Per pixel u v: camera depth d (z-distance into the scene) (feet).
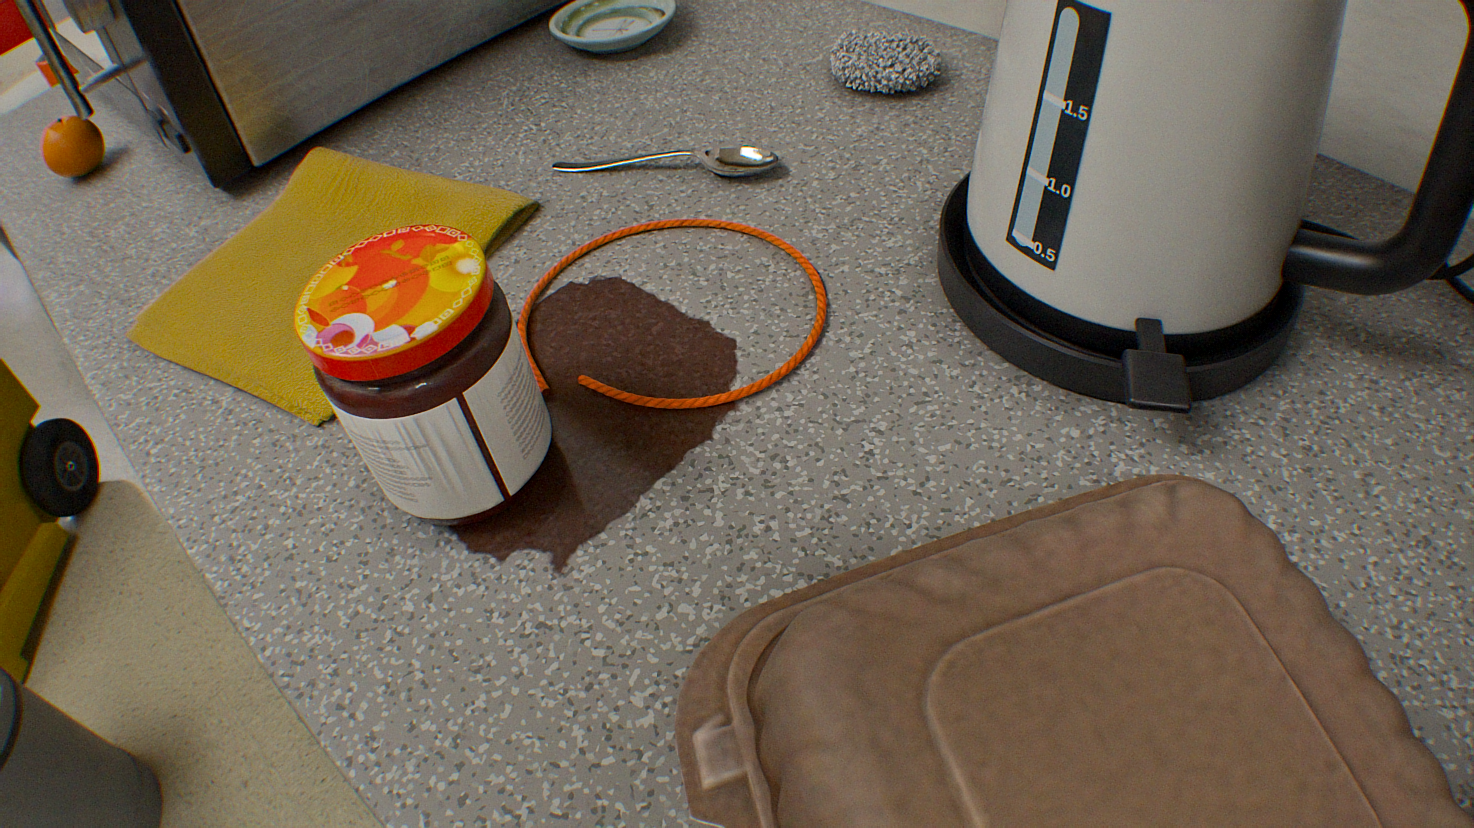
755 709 0.838
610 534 1.153
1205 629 0.712
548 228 1.620
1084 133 1.028
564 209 1.656
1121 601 0.741
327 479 1.259
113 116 2.301
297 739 4.069
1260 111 0.931
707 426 1.260
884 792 0.662
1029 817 0.627
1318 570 1.006
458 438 1.036
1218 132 0.951
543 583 1.111
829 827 0.668
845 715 0.710
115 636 4.534
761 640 0.882
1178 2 0.869
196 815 3.803
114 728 4.136
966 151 1.673
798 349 1.349
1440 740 0.837
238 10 1.631
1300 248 1.111
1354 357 1.235
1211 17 0.866
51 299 1.680
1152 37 0.908
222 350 1.447
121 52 1.718
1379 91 1.452
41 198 2.017
